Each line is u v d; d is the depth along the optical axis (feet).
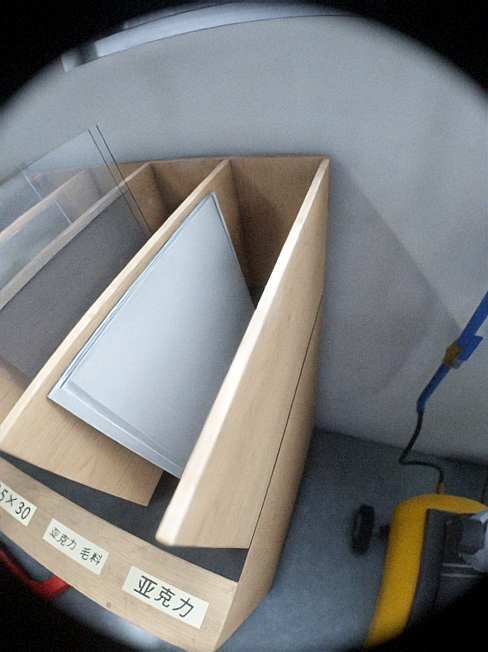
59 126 1.614
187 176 1.556
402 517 2.290
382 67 0.979
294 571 3.036
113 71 1.275
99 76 1.309
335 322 2.245
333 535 3.211
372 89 1.058
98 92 1.385
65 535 1.212
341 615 2.686
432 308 1.830
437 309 1.822
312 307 1.555
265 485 1.182
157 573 1.091
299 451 2.438
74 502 1.298
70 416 0.798
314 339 1.920
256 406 0.803
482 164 1.116
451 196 1.276
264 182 1.449
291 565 3.079
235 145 1.436
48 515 1.276
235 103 1.271
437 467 2.516
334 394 3.153
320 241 1.401
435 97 0.993
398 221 1.471
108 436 0.961
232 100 1.263
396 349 2.256
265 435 0.990
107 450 0.965
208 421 0.575
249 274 1.962
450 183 1.233
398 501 3.321
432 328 1.961
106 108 1.452
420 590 1.676
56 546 1.182
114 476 1.017
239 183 1.496
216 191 1.349
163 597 1.031
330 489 3.534
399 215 1.444
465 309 1.742
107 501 1.288
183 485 0.505
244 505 0.889
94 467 0.915
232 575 1.054
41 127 1.647
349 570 2.960
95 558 1.142
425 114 1.059
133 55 1.191
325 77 1.079
